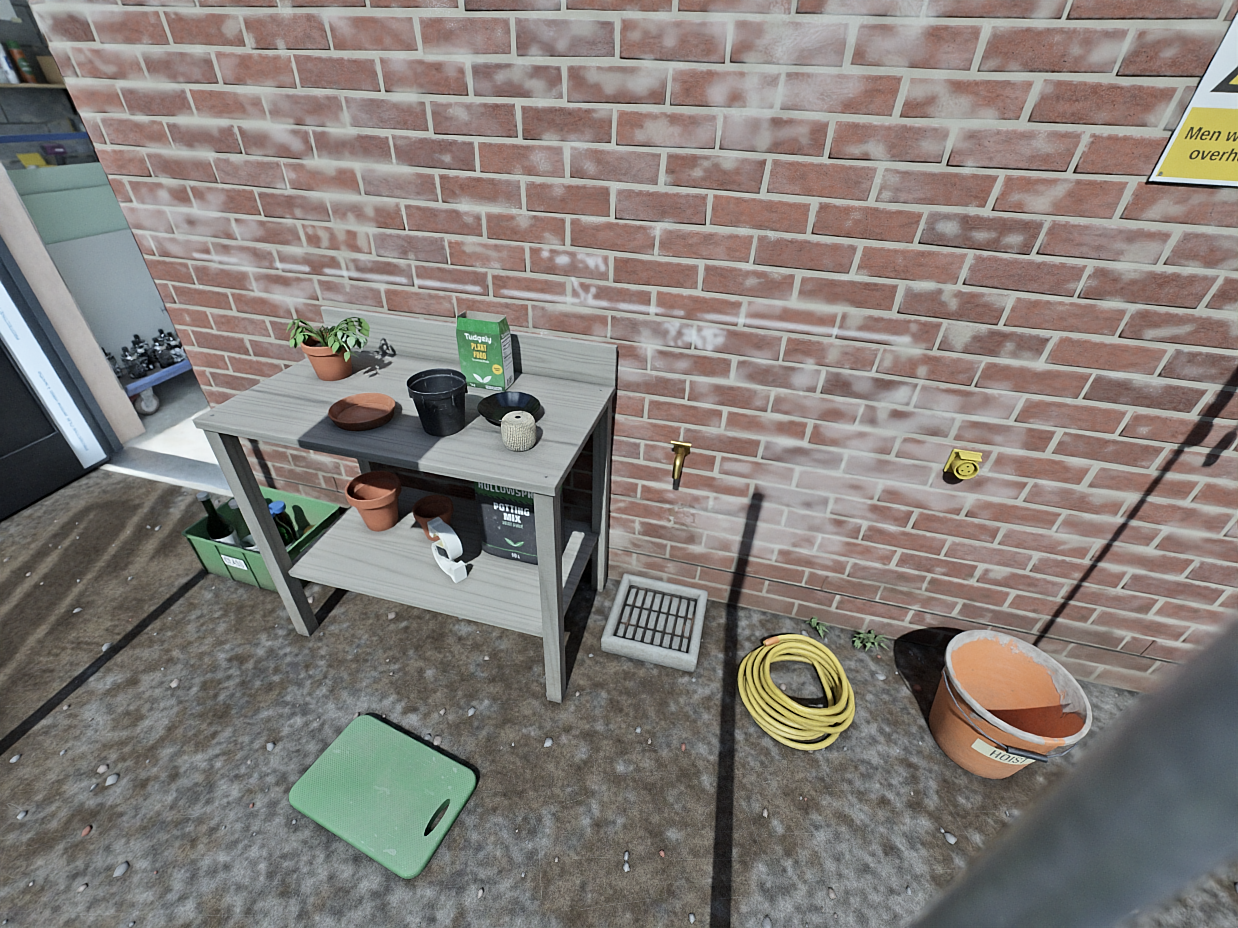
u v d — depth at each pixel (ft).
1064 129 3.277
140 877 3.873
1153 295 3.607
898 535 5.118
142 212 5.258
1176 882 0.627
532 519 4.971
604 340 4.789
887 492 4.902
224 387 6.306
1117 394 3.993
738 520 5.504
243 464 4.466
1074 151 3.313
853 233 3.849
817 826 4.304
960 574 5.190
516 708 5.033
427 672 5.308
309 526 6.449
